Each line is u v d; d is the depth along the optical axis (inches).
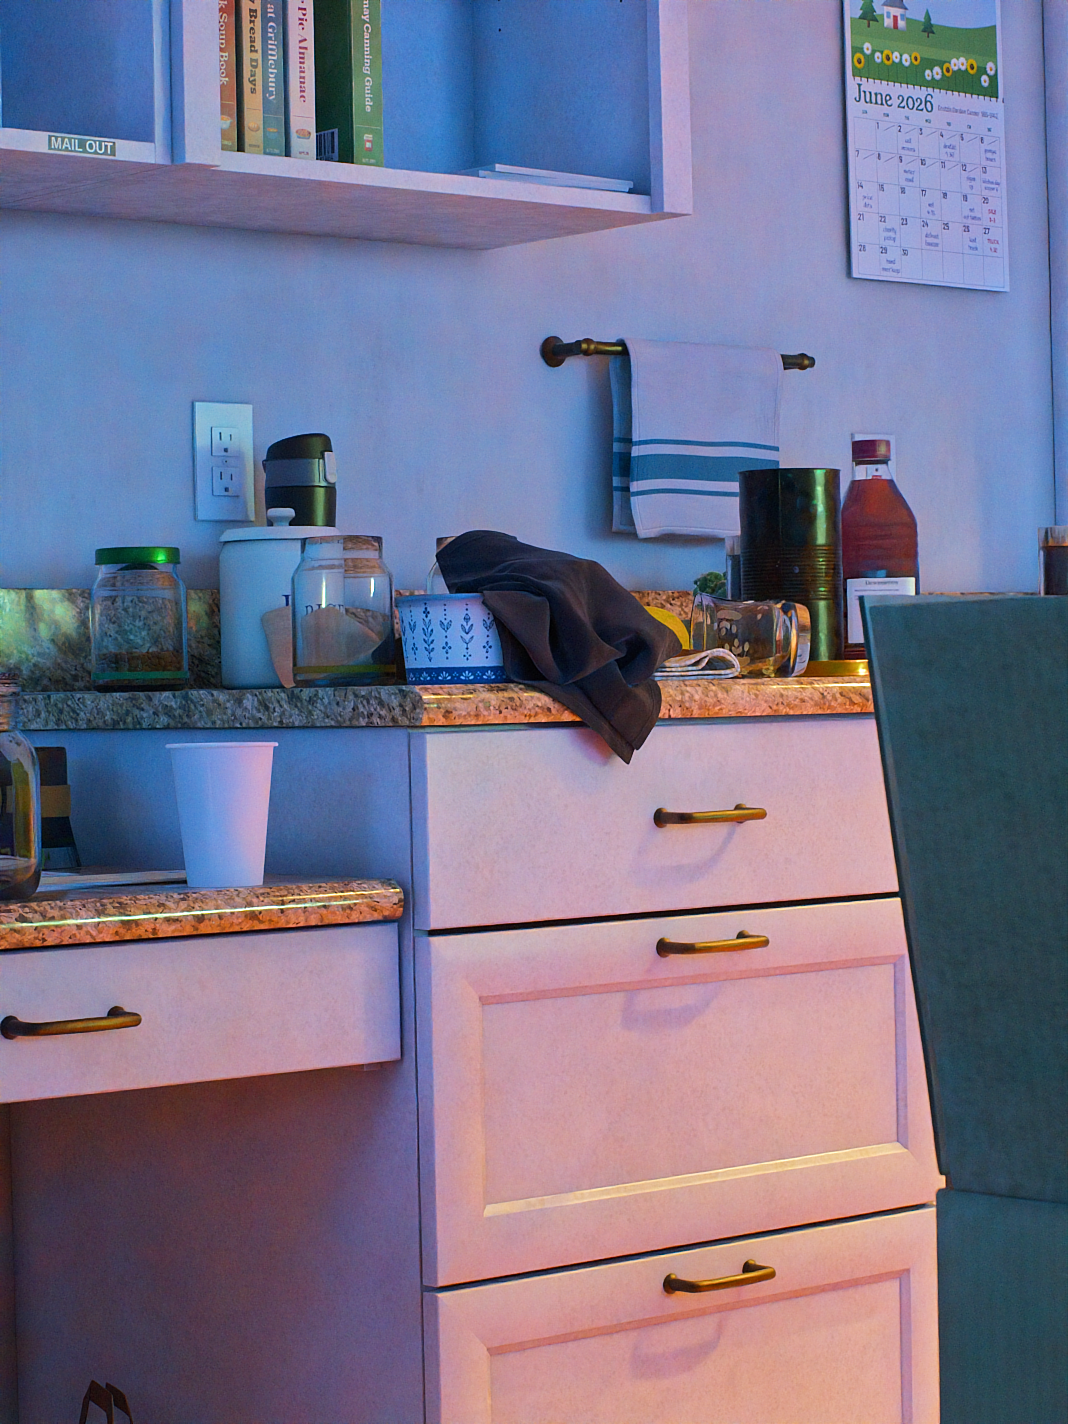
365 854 111.44
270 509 128.48
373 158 126.70
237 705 115.72
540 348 145.97
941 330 162.93
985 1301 51.80
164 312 133.01
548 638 112.34
